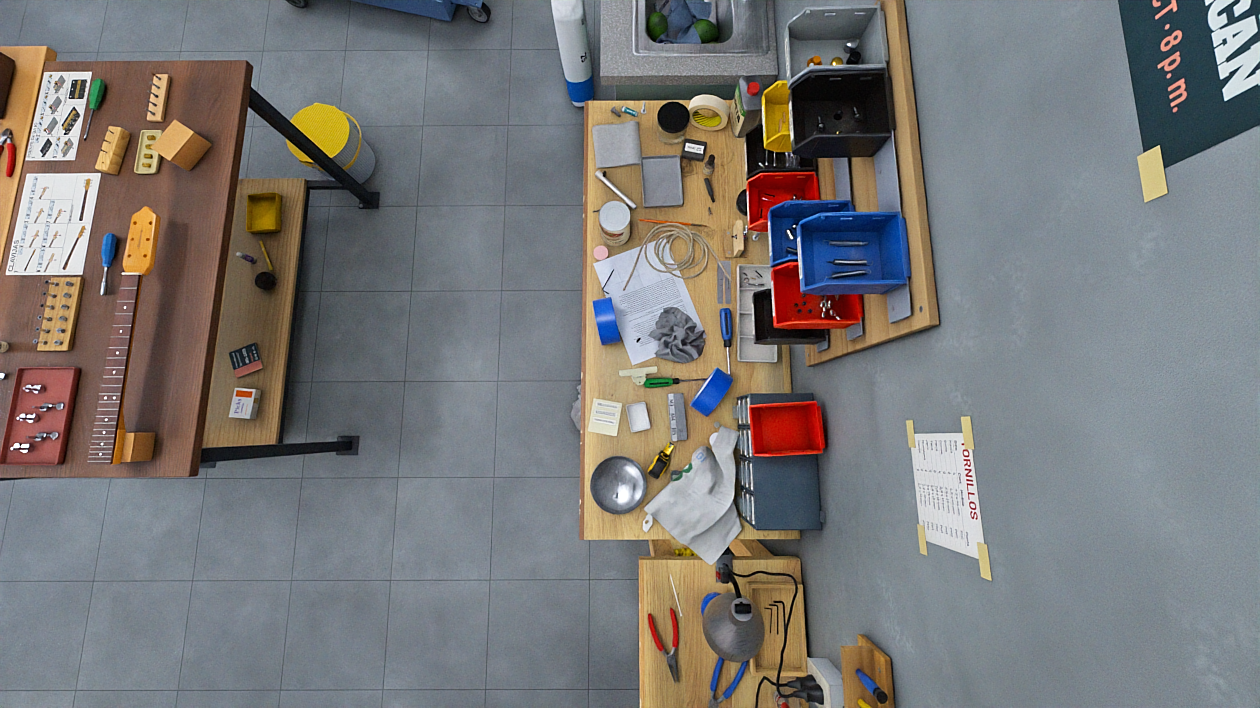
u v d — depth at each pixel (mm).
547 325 2240
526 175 2361
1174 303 396
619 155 1439
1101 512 459
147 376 1354
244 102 1504
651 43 1459
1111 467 449
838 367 1038
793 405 1156
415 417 2174
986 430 607
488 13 2436
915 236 725
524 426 2166
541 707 1982
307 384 2200
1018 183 555
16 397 1337
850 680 855
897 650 812
